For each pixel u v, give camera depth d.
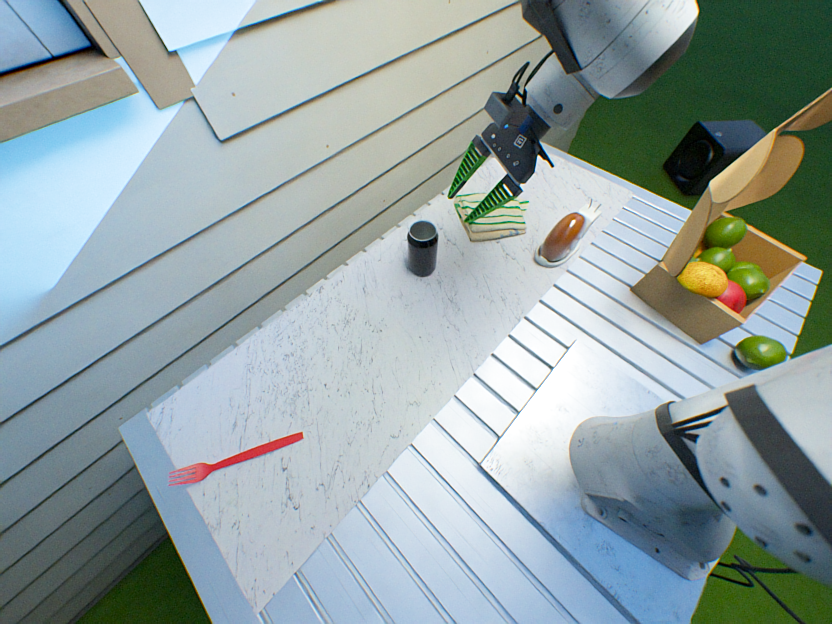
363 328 0.629
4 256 0.386
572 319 0.635
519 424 0.515
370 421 0.535
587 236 0.751
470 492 0.480
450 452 0.510
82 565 0.840
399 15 0.579
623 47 0.296
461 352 0.599
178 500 0.480
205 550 0.447
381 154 0.758
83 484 0.686
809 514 0.153
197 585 0.427
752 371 0.574
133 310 0.539
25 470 0.571
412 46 0.635
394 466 0.500
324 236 0.780
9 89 0.318
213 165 0.499
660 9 0.276
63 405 0.549
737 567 0.399
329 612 0.412
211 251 0.582
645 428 0.356
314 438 0.522
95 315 0.501
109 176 0.415
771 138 0.388
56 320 0.467
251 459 0.506
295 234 0.712
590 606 0.411
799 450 0.161
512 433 0.508
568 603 0.413
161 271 0.537
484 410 0.544
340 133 0.634
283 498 0.478
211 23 0.394
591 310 0.654
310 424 0.534
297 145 0.582
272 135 0.540
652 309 0.645
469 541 0.449
